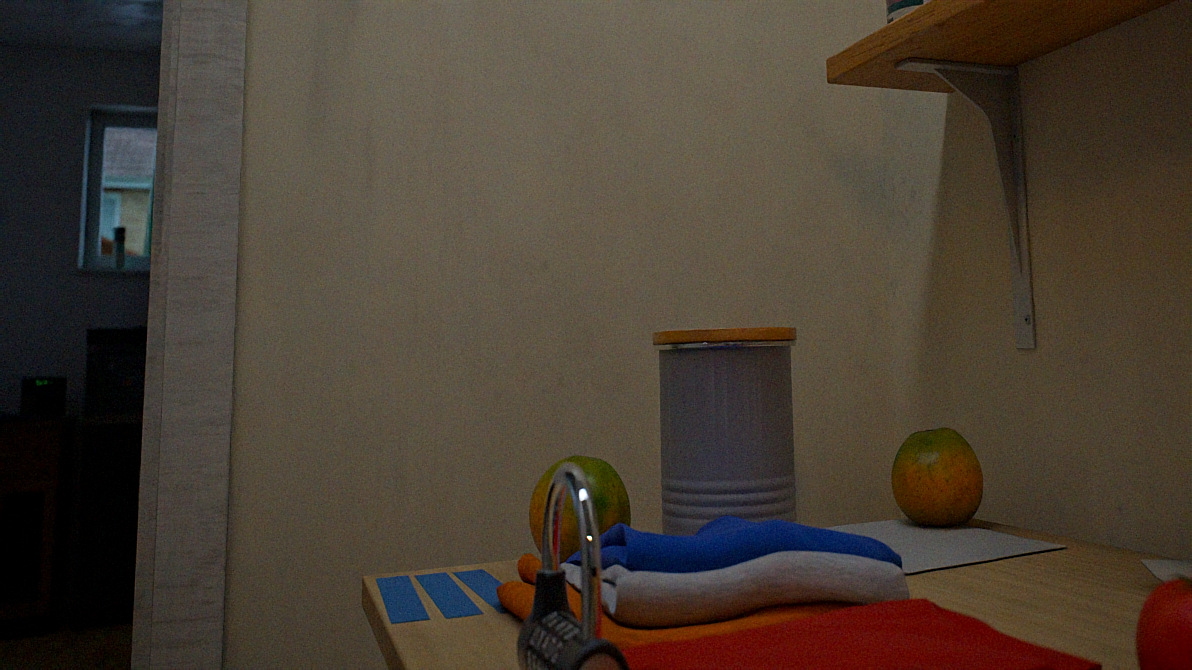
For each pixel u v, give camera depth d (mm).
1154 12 809
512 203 992
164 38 931
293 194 918
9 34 5242
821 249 1115
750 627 537
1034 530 916
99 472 4976
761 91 1112
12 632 4762
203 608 837
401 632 613
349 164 940
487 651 566
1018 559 766
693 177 1068
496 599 690
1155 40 807
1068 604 627
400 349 935
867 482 1098
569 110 1027
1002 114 953
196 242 871
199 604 837
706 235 1065
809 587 555
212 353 864
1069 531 877
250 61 919
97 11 4957
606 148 1036
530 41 1021
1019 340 936
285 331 901
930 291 1071
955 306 1032
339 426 907
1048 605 626
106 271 5394
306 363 904
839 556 572
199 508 846
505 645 577
